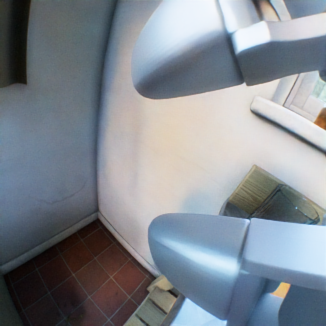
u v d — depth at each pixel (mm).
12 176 331
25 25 157
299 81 232
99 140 567
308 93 236
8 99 237
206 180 321
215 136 277
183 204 388
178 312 86
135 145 433
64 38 266
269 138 214
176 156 352
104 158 585
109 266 653
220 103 249
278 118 177
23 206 404
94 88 439
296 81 236
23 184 376
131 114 402
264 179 195
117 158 519
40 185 441
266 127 212
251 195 215
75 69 347
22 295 351
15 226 394
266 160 228
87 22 281
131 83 365
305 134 158
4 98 227
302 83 237
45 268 505
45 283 448
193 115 291
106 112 477
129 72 356
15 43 172
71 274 541
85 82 399
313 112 242
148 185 455
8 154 296
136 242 676
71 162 525
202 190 336
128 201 572
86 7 249
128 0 271
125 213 630
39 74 272
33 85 275
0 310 206
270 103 178
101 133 540
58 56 284
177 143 338
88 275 572
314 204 154
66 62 312
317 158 170
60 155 465
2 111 237
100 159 613
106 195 700
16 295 337
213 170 303
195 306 92
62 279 501
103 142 551
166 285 427
